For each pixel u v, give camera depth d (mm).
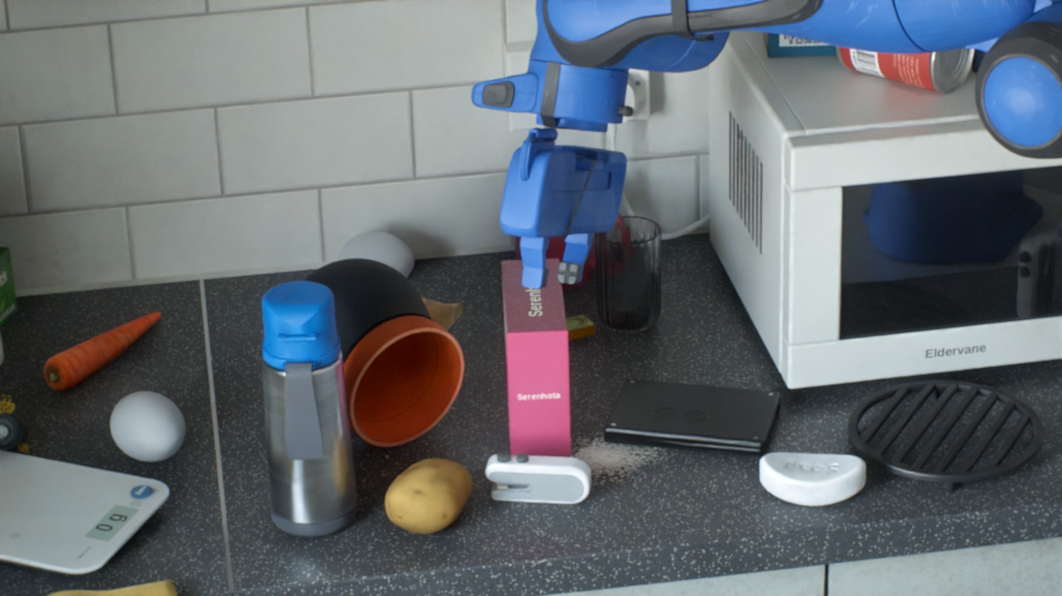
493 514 2392
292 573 2314
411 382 2539
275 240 2829
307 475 2332
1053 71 1983
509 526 2373
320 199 2816
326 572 2314
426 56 2765
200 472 2472
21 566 2335
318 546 2352
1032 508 2376
